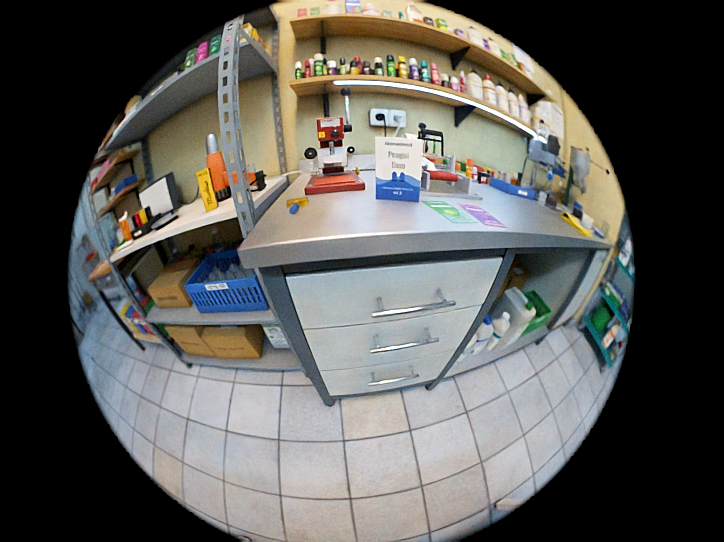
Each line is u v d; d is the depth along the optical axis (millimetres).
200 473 369
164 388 709
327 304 368
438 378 719
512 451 420
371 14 208
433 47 371
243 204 388
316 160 487
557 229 313
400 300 381
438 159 682
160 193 551
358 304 375
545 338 882
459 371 727
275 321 643
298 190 507
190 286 565
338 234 257
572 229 343
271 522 258
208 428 606
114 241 593
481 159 774
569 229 335
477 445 526
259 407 764
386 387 686
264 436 643
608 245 338
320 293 349
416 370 615
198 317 635
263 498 370
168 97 240
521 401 622
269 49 356
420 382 731
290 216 330
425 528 227
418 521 273
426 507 332
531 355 823
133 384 618
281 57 405
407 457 564
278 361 888
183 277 646
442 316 434
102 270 380
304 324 398
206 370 892
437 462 515
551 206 501
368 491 446
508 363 834
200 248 937
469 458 485
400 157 319
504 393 699
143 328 803
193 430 565
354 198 396
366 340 455
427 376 675
